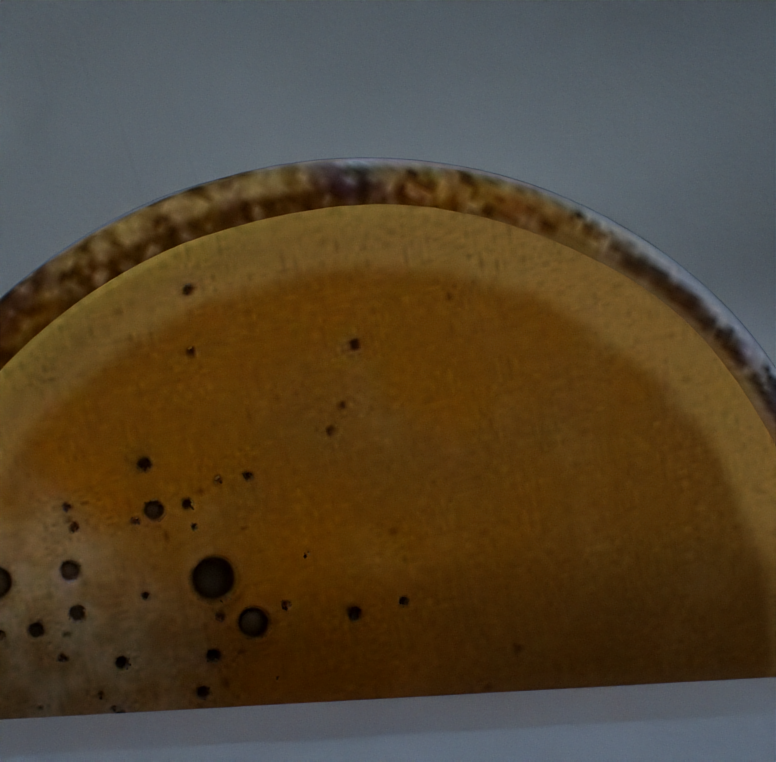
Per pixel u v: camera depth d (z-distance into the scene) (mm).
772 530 100
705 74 189
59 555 90
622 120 190
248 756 60
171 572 92
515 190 93
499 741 61
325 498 93
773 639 101
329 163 91
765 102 188
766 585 100
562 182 189
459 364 94
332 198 90
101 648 91
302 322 92
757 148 187
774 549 100
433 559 95
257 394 92
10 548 90
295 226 91
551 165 190
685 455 98
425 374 94
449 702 66
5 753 62
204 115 197
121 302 89
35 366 88
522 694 66
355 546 94
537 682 97
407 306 93
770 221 185
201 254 90
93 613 91
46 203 198
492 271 94
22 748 62
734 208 186
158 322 90
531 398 96
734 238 186
